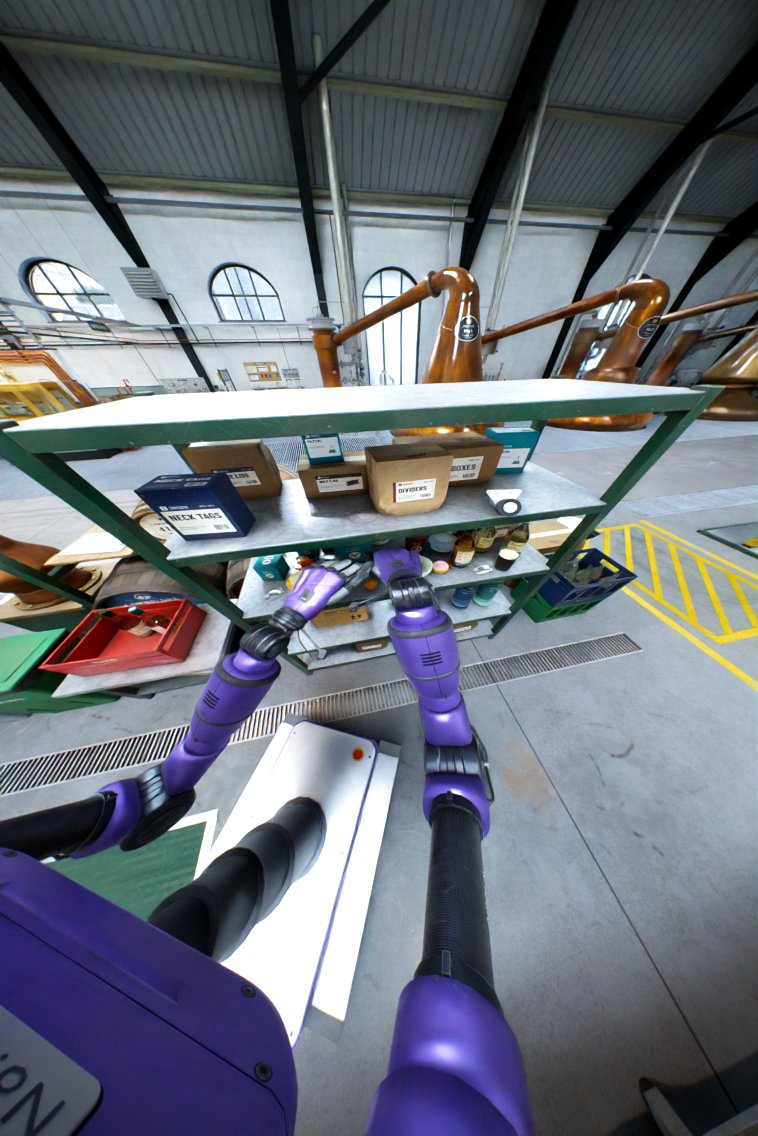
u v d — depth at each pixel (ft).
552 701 4.458
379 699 4.541
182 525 1.862
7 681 3.300
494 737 4.055
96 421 1.180
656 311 16.288
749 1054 2.198
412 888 2.919
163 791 1.717
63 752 4.017
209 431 1.221
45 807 3.514
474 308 14.377
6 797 3.604
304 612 2.106
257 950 2.226
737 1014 2.331
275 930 2.302
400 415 1.338
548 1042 2.252
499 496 2.178
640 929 2.683
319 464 2.419
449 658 1.633
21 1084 0.508
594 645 5.336
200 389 25.300
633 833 3.219
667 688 4.592
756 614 5.831
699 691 4.541
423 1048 0.662
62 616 5.073
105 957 0.792
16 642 3.750
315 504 2.460
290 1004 2.037
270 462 2.548
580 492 2.555
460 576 3.163
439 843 1.172
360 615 4.126
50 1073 0.533
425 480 1.998
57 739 4.151
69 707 4.336
